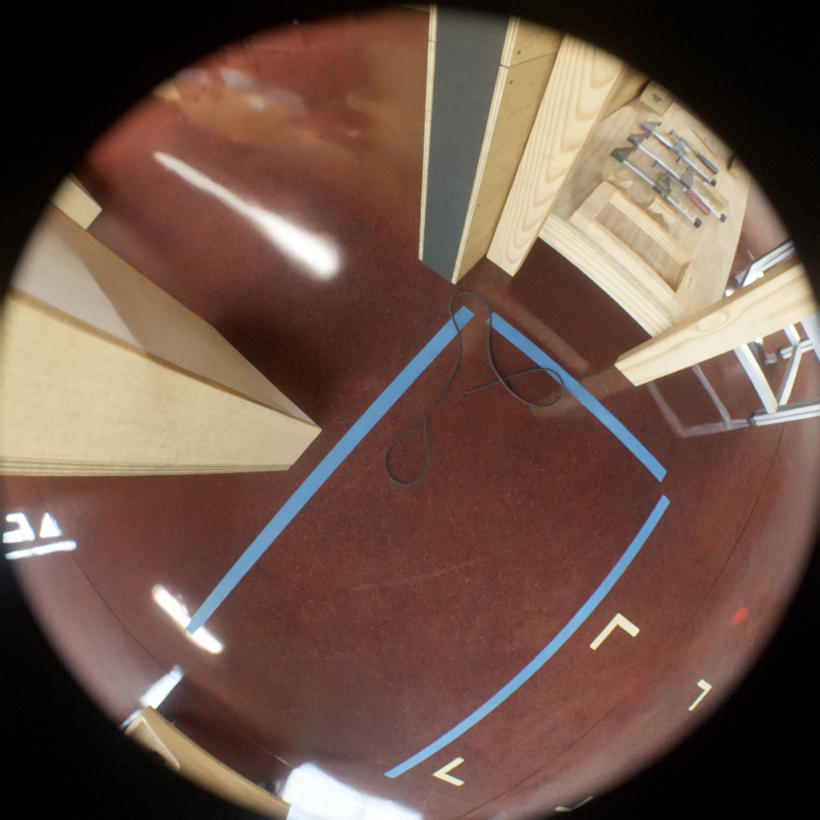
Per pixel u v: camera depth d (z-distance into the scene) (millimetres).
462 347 927
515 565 872
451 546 878
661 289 630
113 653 823
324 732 813
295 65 1083
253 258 956
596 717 810
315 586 866
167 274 956
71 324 155
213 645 842
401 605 862
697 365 926
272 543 877
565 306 940
